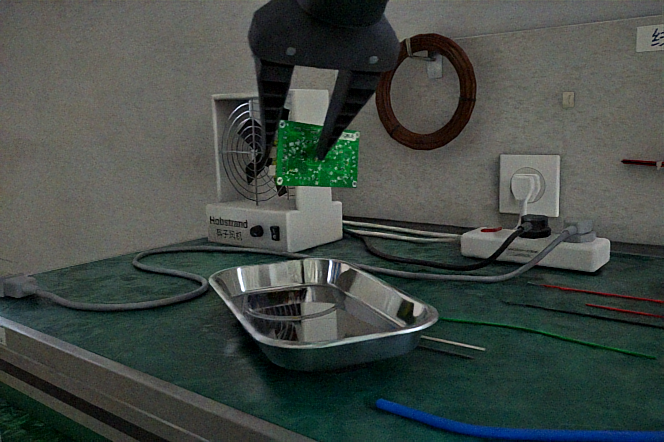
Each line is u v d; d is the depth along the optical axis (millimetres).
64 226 1731
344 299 578
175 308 611
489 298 613
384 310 525
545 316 554
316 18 386
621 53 769
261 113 451
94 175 1595
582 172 819
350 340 404
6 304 643
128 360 481
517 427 361
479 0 885
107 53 1479
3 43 1799
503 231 785
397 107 983
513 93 862
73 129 1626
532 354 469
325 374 444
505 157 873
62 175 1697
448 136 885
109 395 473
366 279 567
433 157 955
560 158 834
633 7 764
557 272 703
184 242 943
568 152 827
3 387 2157
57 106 1660
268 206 888
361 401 400
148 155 1436
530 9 842
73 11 1545
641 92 761
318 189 873
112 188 1551
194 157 1333
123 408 461
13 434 1920
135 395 448
